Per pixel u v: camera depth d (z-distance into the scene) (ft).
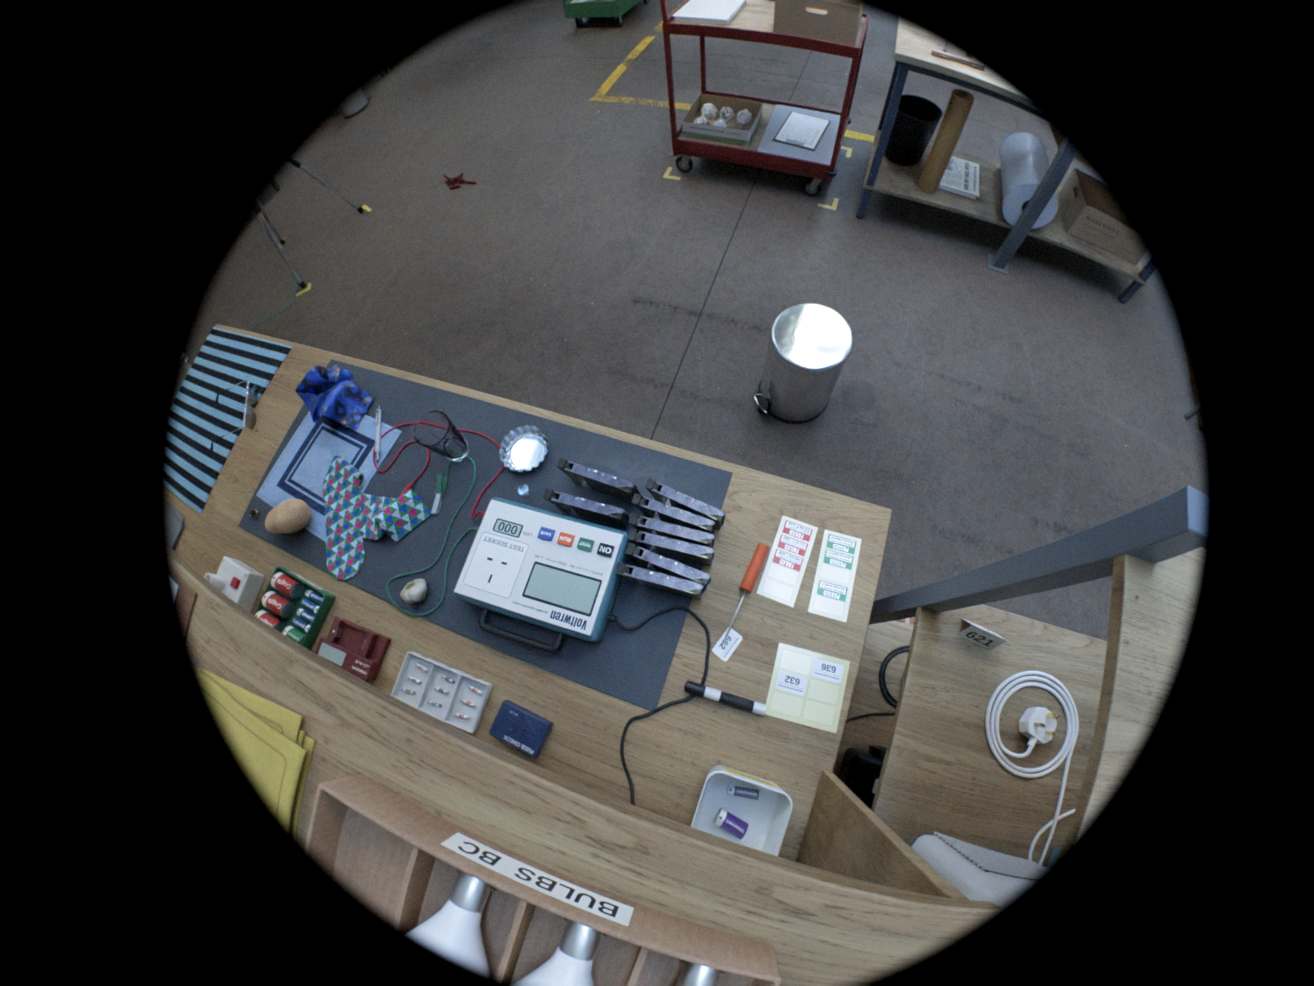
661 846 0.856
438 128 9.108
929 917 0.771
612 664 2.462
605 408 6.379
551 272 7.282
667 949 0.688
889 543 5.554
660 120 8.580
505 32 10.905
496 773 0.915
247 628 1.038
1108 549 1.093
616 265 7.250
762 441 6.091
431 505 2.825
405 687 2.464
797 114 7.406
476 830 0.876
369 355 6.963
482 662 2.505
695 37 9.885
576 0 9.832
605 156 8.252
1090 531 1.188
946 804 1.953
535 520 2.542
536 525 2.532
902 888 1.130
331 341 7.134
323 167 9.134
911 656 2.193
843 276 6.956
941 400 6.163
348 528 2.777
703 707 2.377
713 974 0.703
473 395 3.090
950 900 0.814
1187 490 0.843
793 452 6.015
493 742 2.361
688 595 2.504
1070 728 1.996
